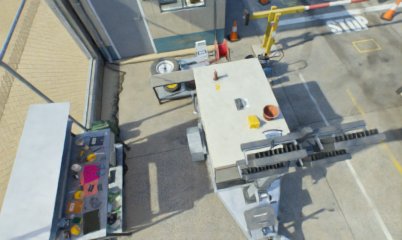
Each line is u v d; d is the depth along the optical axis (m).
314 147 1.303
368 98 4.512
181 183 3.719
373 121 4.235
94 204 2.742
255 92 2.902
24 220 1.948
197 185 3.695
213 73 3.091
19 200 2.025
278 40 5.473
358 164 3.810
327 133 1.243
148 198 3.607
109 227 3.128
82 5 4.000
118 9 4.223
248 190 3.010
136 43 4.996
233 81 3.007
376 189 3.589
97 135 3.264
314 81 4.776
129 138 4.180
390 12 5.646
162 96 4.466
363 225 3.326
